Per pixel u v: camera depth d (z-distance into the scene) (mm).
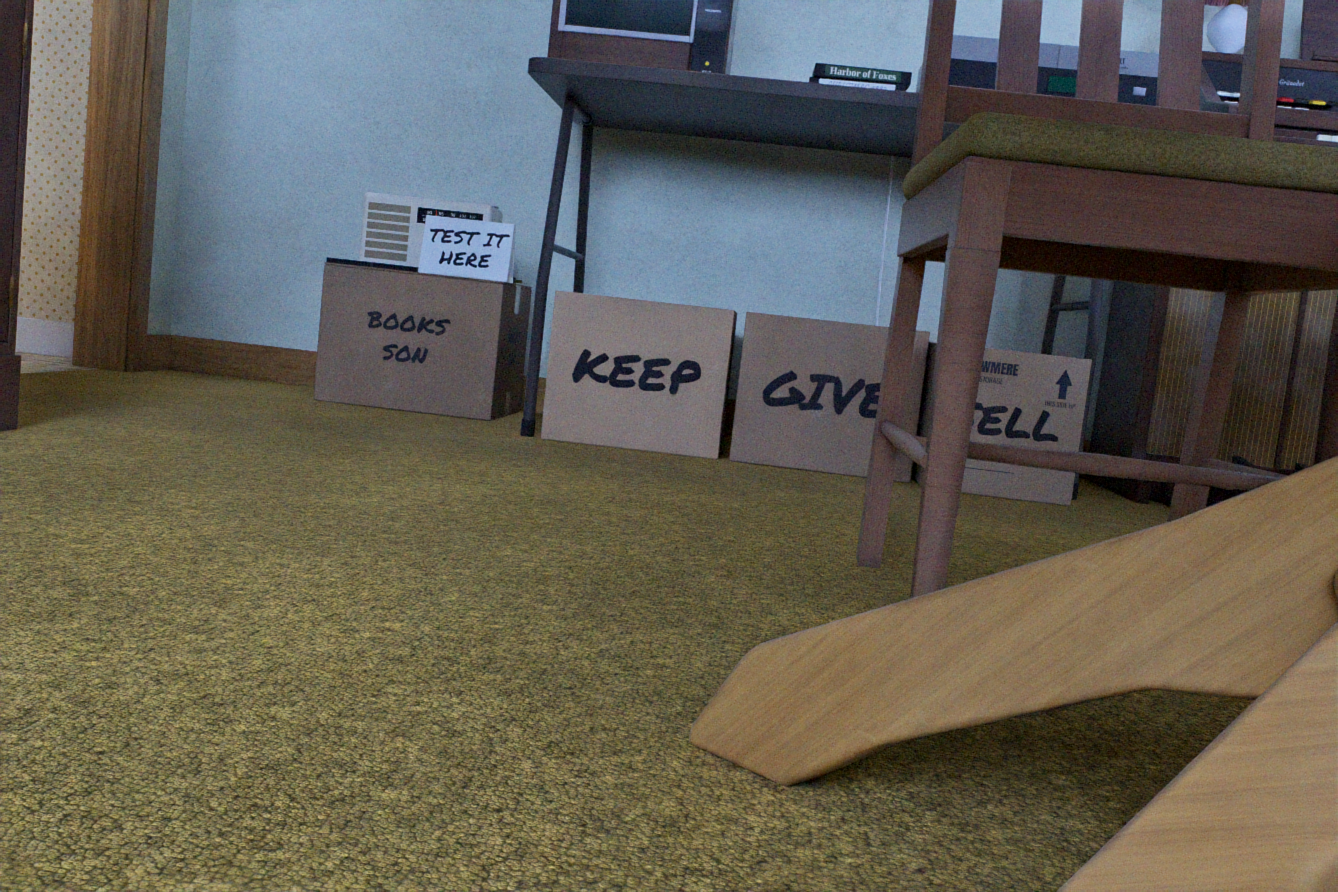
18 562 1029
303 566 1129
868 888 592
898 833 663
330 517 1380
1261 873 296
